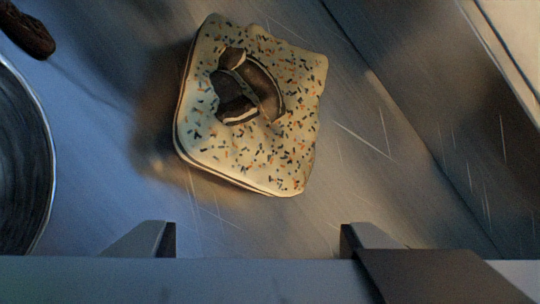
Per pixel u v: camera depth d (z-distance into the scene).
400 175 0.447
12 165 0.300
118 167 0.354
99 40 0.357
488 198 0.452
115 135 0.355
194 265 0.067
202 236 0.372
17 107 0.265
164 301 0.058
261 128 0.350
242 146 0.344
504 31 0.374
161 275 0.064
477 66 0.384
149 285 0.062
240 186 0.375
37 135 0.254
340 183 0.422
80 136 0.346
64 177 0.339
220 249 0.377
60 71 0.345
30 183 0.270
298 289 0.061
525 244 0.458
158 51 0.373
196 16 0.387
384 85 0.446
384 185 0.439
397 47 0.415
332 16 0.435
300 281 0.063
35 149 0.261
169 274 0.064
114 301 0.058
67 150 0.342
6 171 0.313
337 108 0.428
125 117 0.359
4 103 0.271
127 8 0.367
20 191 0.287
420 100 0.433
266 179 0.348
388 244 0.138
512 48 0.378
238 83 0.342
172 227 0.150
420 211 0.452
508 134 0.402
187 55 0.372
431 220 0.455
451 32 0.380
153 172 0.363
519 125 0.392
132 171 0.357
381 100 0.446
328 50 0.430
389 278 0.059
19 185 0.290
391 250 0.069
